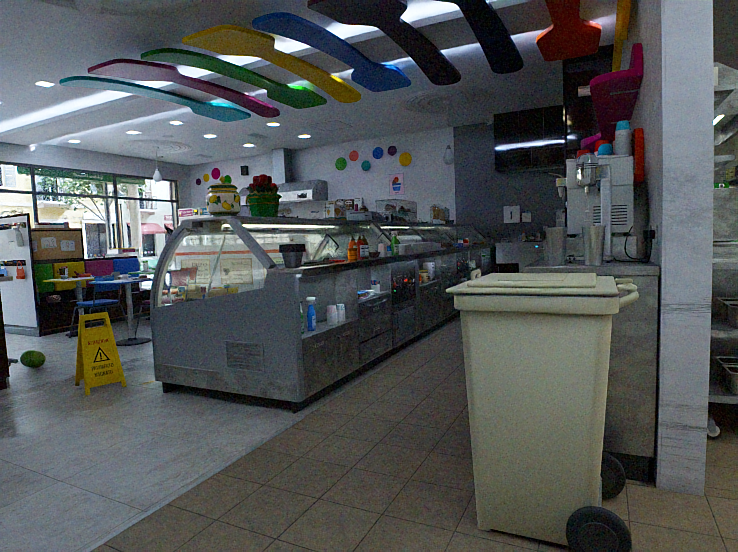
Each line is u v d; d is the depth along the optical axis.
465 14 4.018
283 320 2.956
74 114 6.716
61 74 5.538
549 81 6.322
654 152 2.105
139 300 7.372
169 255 3.377
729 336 2.282
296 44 5.052
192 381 3.363
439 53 4.911
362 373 3.874
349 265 3.386
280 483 2.142
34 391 3.658
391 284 4.250
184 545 1.706
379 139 9.513
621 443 2.034
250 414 3.031
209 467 2.317
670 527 1.688
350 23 4.009
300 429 2.764
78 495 2.073
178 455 2.461
